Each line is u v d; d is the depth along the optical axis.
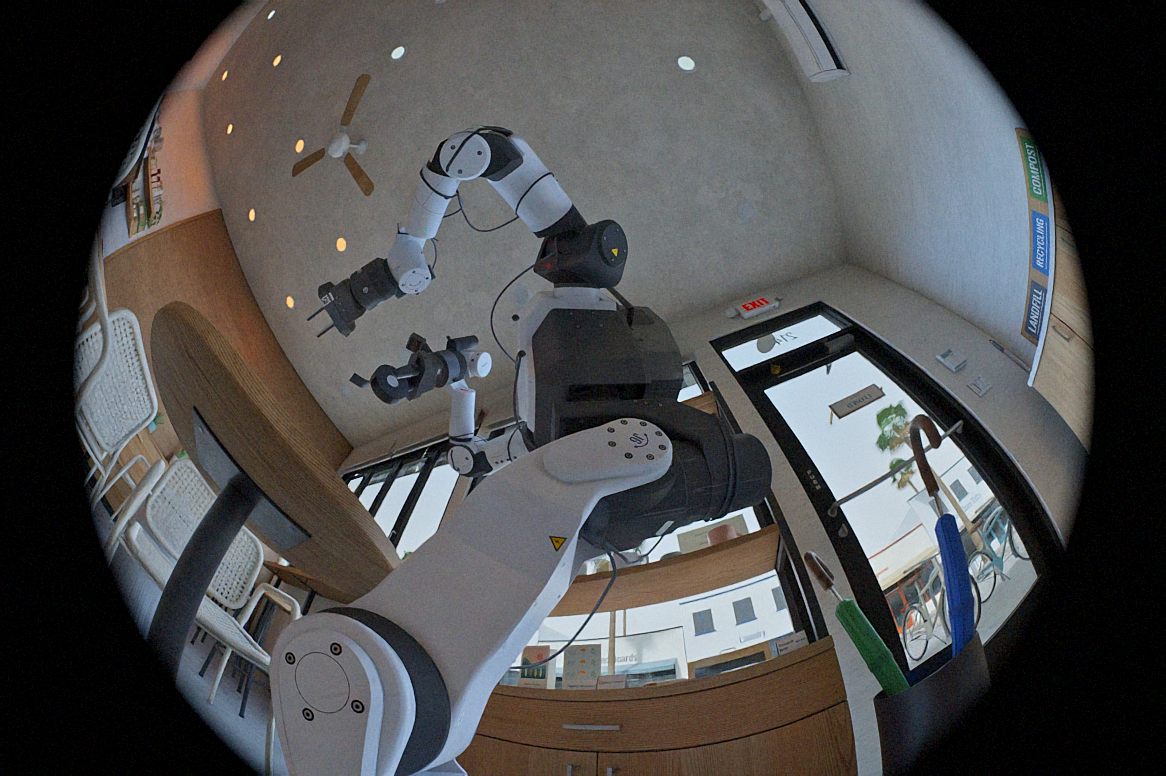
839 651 0.450
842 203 1.832
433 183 0.408
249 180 1.623
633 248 2.277
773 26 1.052
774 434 1.262
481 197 2.079
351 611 0.148
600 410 0.413
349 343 2.728
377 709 0.079
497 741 0.371
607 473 0.290
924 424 0.281
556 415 0.400
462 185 2.021
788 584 0.677
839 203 1.872
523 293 2.475
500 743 0.366
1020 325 0.440
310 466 0.206
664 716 0.361
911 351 1.095
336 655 0.097
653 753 0.291
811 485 1.021
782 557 0.671
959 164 0.492
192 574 0.109
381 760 0.051
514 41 1.378
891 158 1.023
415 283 0.530
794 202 1.957
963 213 0.648
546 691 0.482
